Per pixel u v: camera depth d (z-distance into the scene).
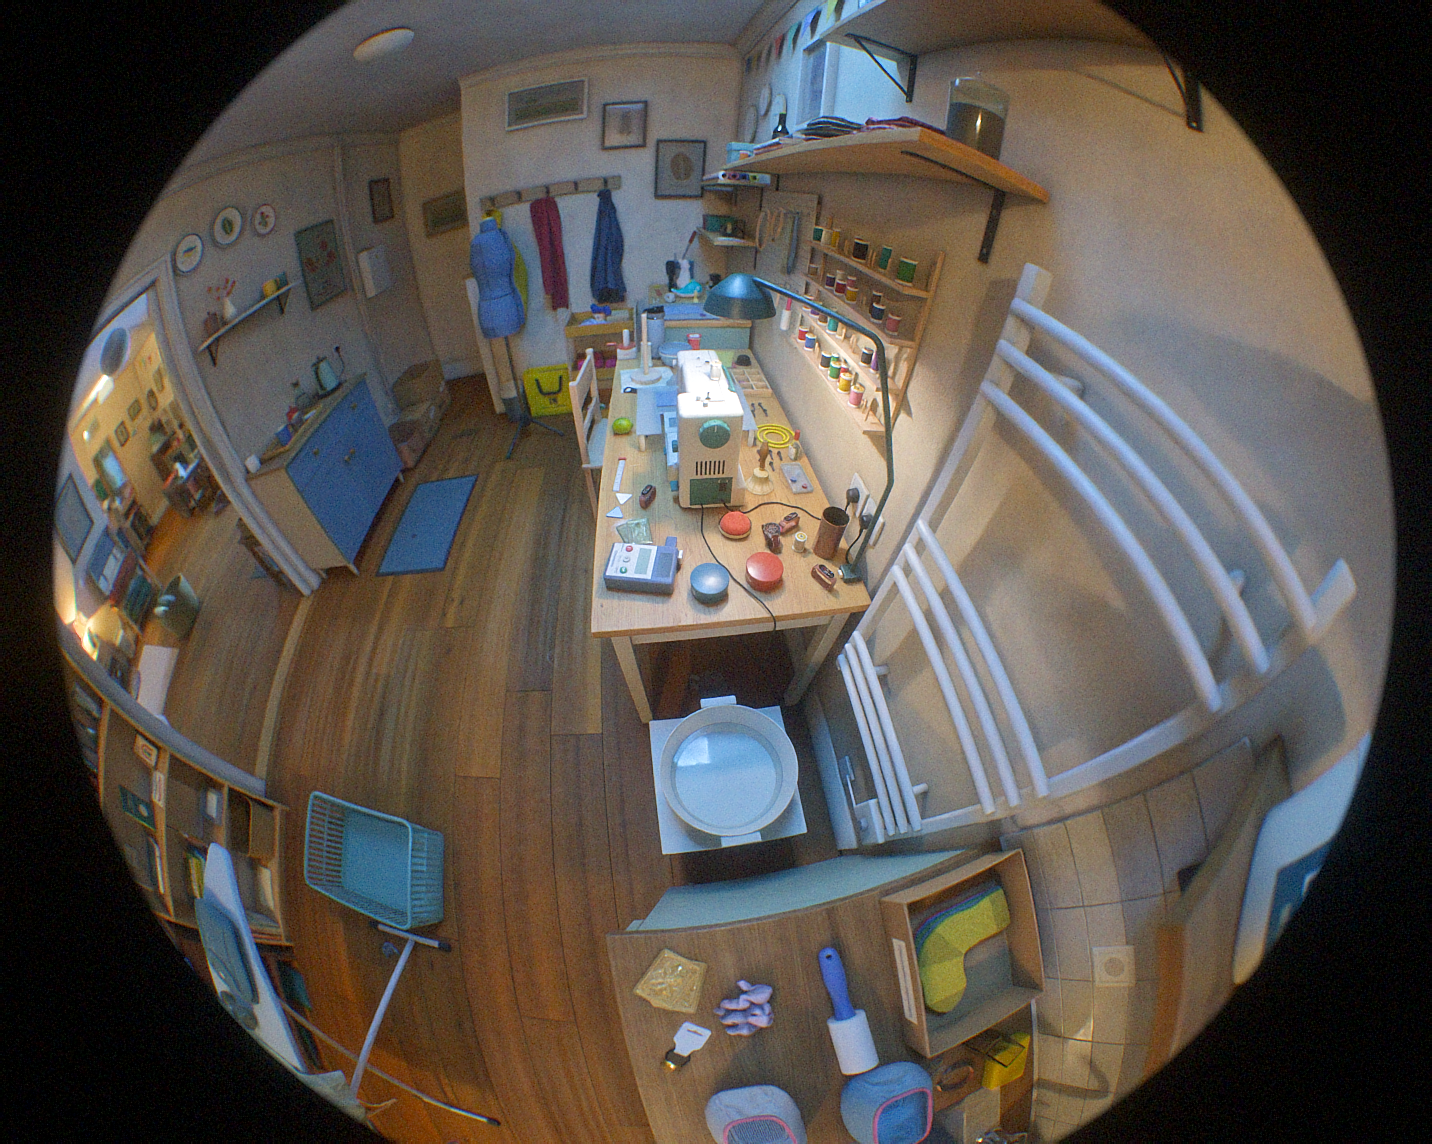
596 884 1.050
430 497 2.165
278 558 1.349
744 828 0.834
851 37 0.288
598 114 1.337
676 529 1.060
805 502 1.159
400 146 1.372
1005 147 0.287
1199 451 0.166
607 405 2.689
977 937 0.342
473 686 1.467
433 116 1.229
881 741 0.794
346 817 0.956
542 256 1.935
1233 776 0.126
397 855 0.944
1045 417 0.417
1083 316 0.309
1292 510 0.093
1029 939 0.303
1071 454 0.385
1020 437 0.471
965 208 0.429
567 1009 0.709
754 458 1.278
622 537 1.029
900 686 0.858
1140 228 0.171
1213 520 0.195
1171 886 0.145
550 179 1.615
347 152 0.890
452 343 3.022
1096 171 0.180
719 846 0.883
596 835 1.166
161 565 1.397
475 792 1.192
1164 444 0.246
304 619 1.511
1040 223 0.309
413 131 1.302
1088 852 0.296
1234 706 0.129
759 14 0.631
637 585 0.907
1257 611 0.139
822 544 0.996
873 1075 0.202
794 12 0.512
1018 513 0.496
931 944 0.348
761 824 0.813
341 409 1.497
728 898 0.662
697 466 0.993
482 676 1.502
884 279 0.620
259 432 1.110
